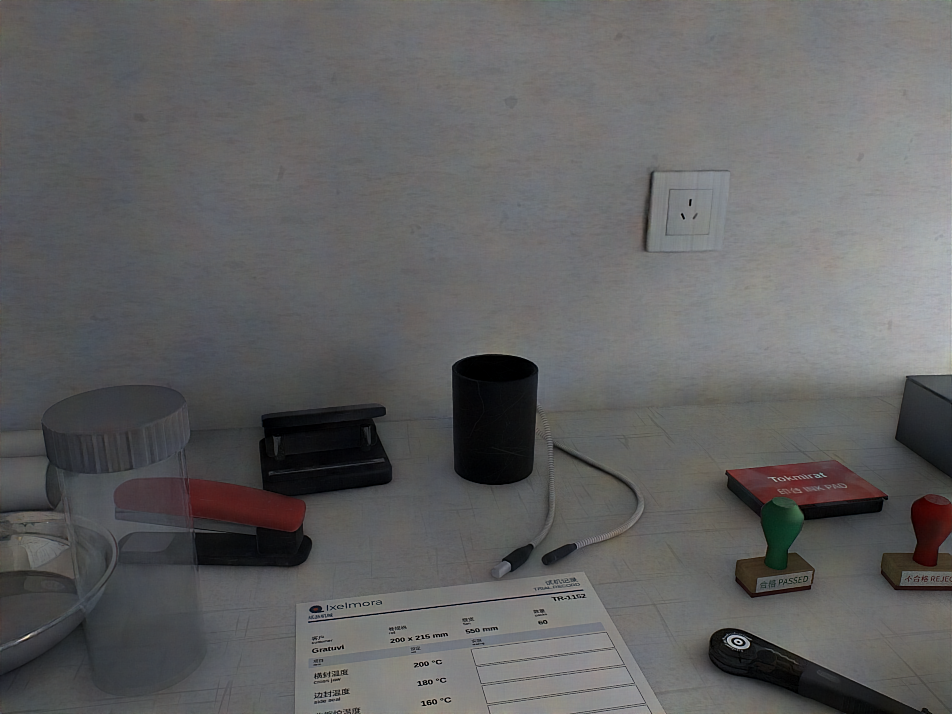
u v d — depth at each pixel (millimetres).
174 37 751
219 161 790
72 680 499
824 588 596
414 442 832
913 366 979
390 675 502
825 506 680
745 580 587
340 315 855
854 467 787
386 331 868
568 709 476
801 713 477
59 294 806
